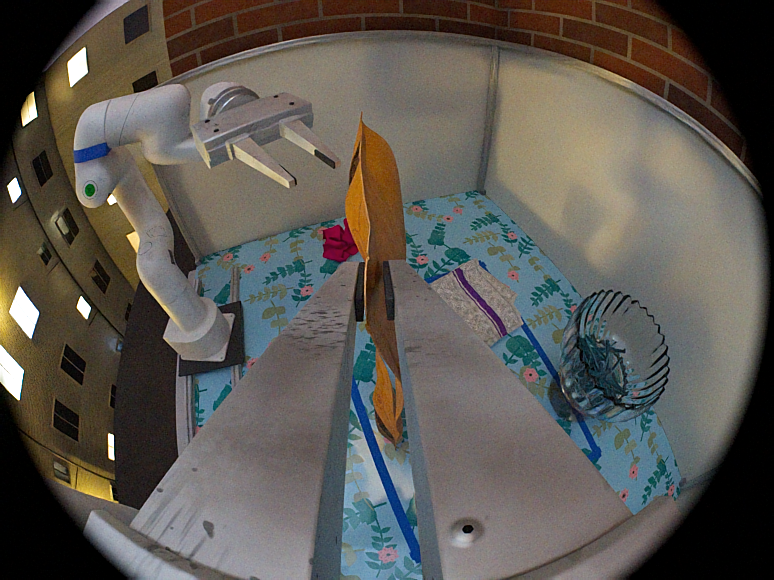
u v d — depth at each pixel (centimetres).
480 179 96.5
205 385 54.0
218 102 28.4
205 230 78.0
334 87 62.7
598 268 57.7
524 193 78.9
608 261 53.9
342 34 51.2
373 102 68.8
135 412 122.3
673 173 29.4
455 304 63.2
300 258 80.3
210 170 66.3
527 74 57.5
